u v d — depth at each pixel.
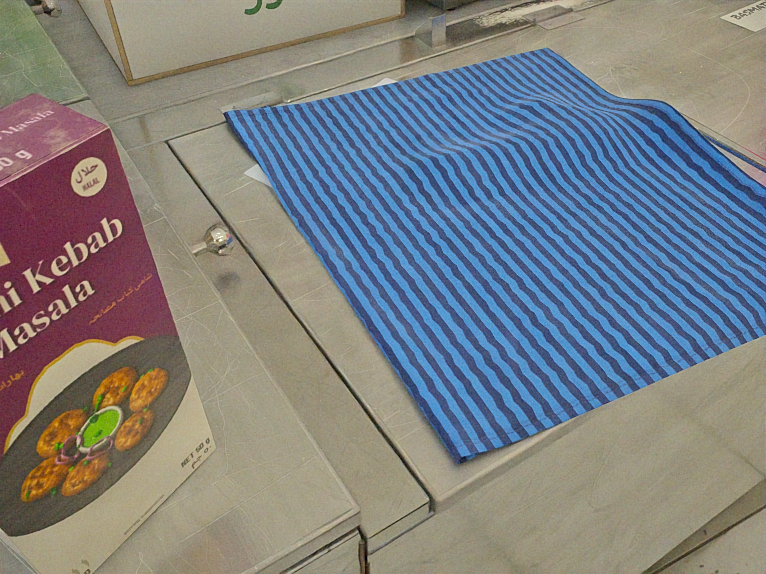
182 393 0.270
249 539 0.280
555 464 0.394
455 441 0.333
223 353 0.349
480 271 0.428
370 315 0.394
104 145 0.192
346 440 0.344
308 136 0.536
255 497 0.293
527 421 0.349
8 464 0.210
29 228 0.182
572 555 0.570
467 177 0.488
